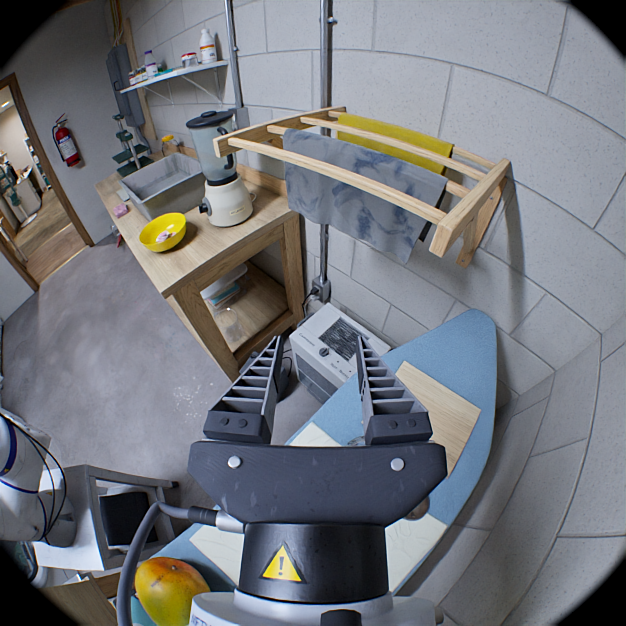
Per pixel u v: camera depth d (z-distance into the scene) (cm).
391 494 8.9
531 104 30.8
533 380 67.7
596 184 29.8
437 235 25.7
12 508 24.4
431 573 40.6
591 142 26.1
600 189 29.6
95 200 207.8
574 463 29.4
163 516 81.6
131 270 202.9
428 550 32.7
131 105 139.7
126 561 5.7
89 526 42.6
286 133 45.8
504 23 22.6
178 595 20.7
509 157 41.3
